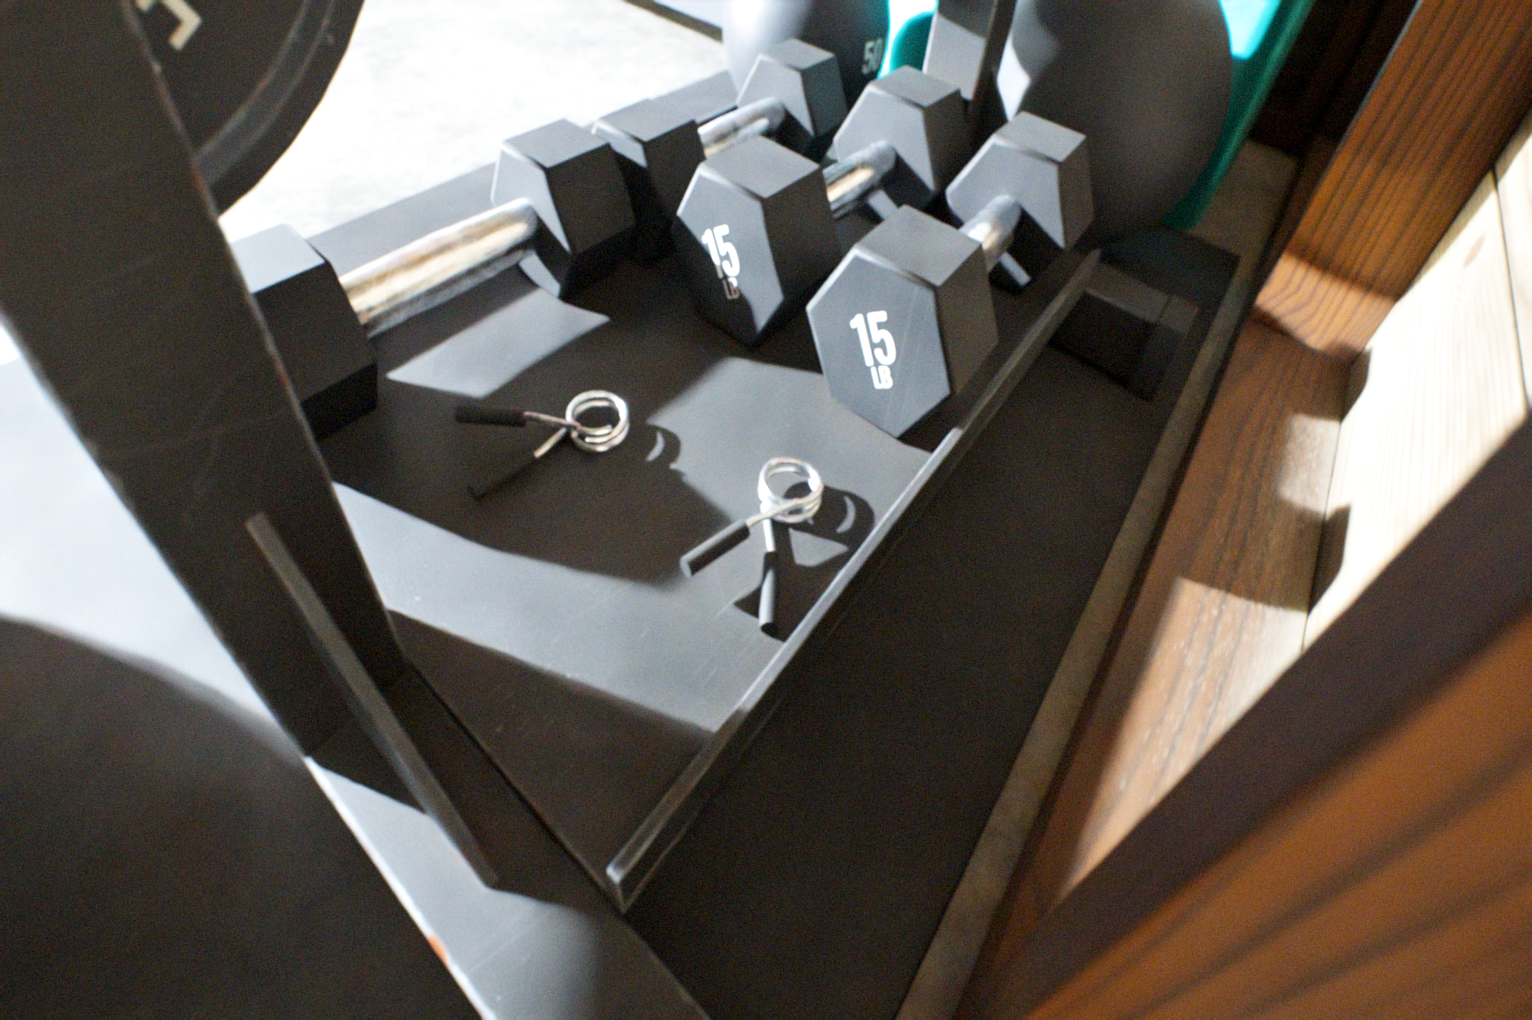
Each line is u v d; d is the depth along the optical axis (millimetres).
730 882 316
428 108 813
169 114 158
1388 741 93
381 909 296
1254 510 454
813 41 732
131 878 293
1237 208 850
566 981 238
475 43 958
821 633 315
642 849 239
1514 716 81
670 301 485
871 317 384
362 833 261
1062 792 323
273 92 236
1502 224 410
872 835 335
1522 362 310
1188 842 137
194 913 288
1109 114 565
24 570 380
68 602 371
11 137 138
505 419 375
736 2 756
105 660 353
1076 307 575
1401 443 394
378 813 266
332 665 239
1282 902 116
